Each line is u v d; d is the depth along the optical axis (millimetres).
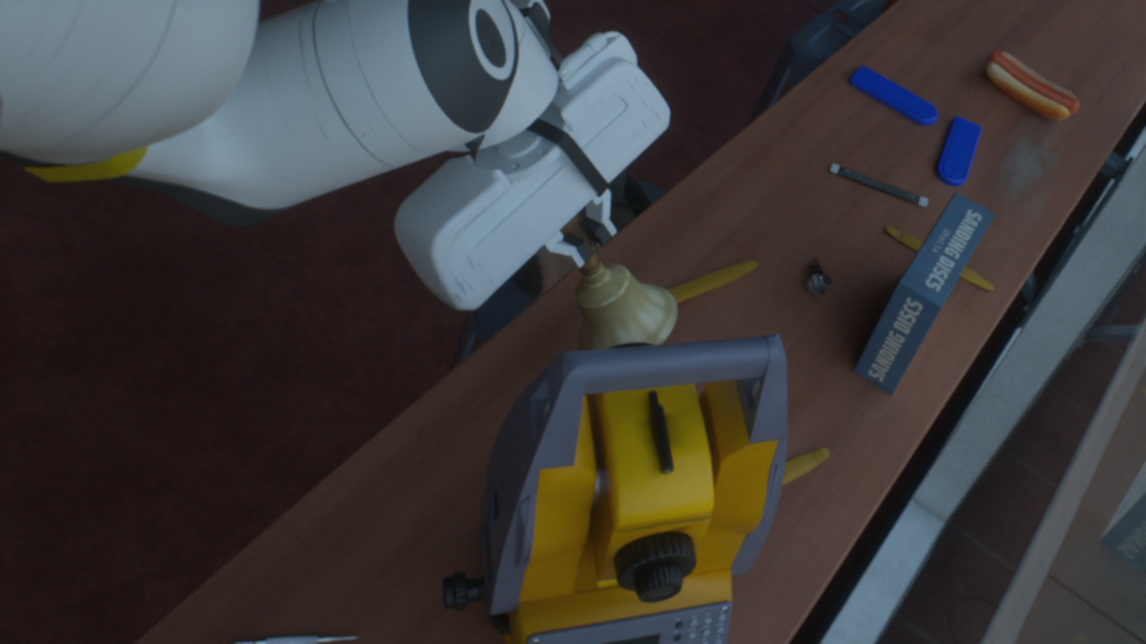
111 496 1690
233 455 1806
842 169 1179
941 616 1862
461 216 690
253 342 1956
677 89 2757
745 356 588
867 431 966
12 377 1762
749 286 1036
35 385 1766
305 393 1923
